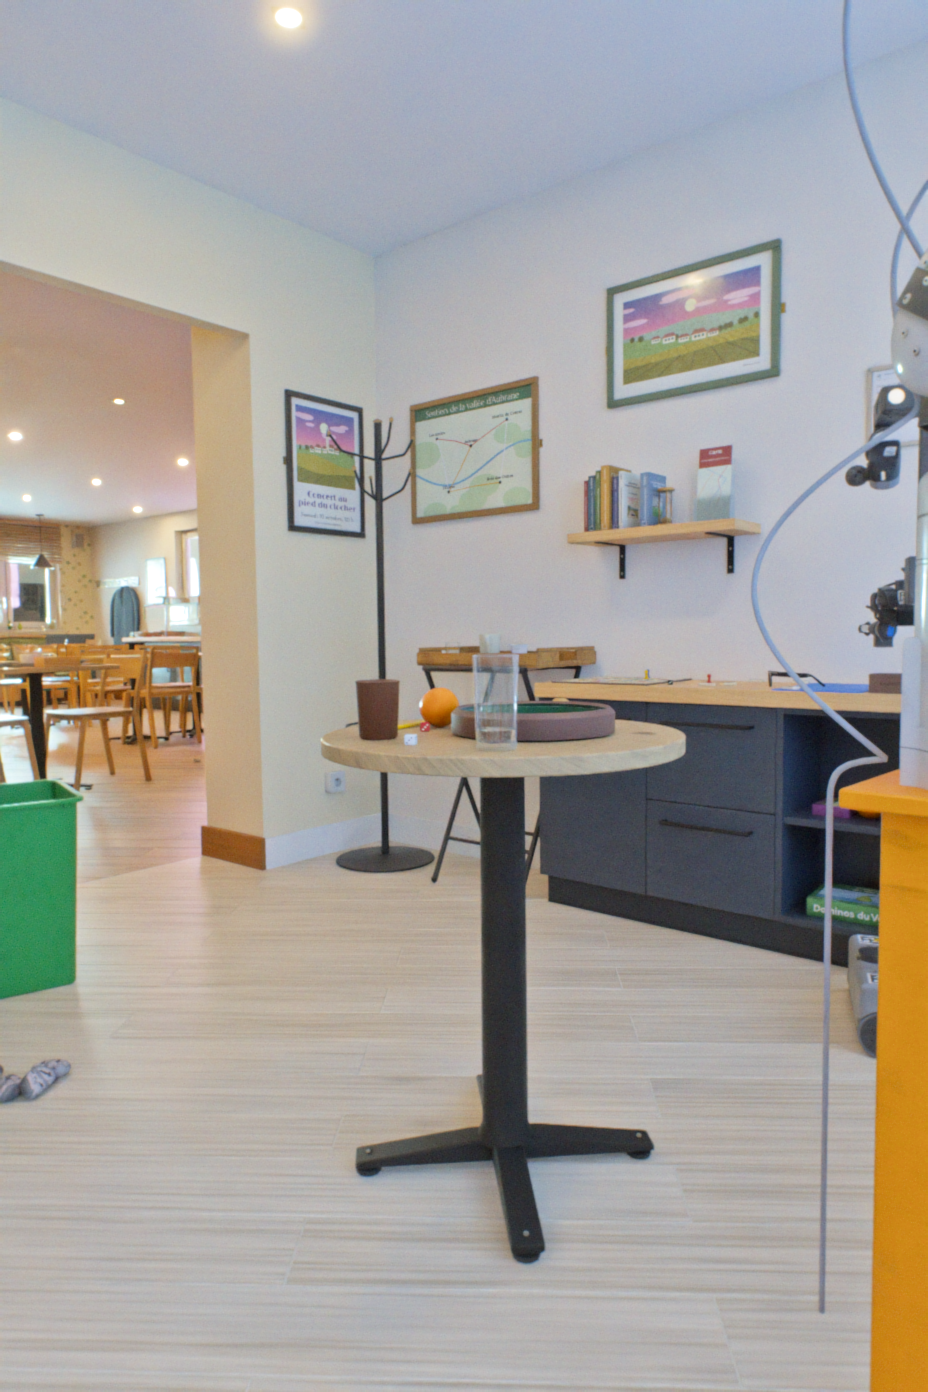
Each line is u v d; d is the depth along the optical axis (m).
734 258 2.835
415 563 3.816
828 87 2.643
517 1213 1.367
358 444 3.821
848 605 2.695
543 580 3.400
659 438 3.058
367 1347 1.162
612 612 3.216
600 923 2.833
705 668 3.001
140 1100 1.786
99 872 3.517
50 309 4.442
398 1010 2.198
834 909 2.455
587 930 2.768
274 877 3.414
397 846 3.831
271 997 2.286
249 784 3.566
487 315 3.493
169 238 3.128
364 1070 1.898
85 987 2.365
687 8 2.344
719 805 2.595
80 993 2.326
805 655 2.786
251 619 3.493
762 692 2.471
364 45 2.476
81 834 4.197
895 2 2.331
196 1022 2.143
